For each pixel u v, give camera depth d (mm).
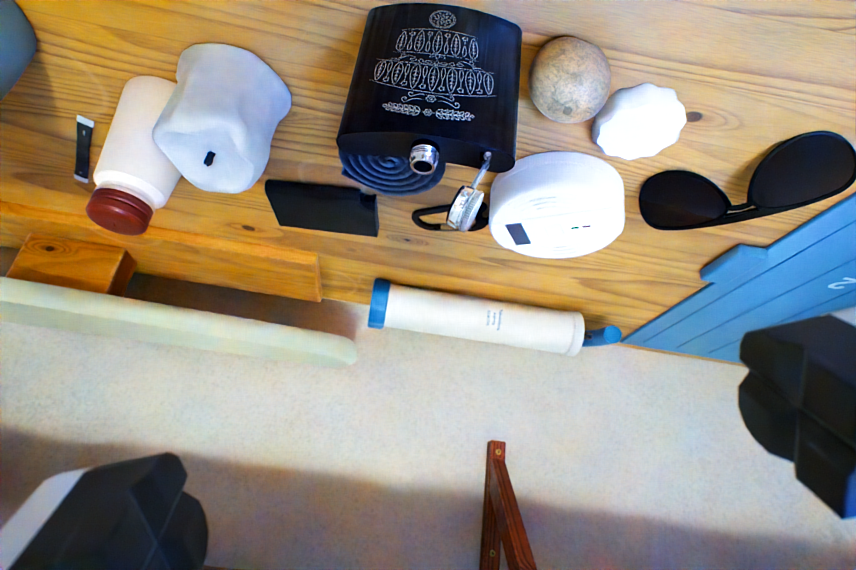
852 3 263
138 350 659
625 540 642
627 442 695
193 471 610
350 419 659
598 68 277
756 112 331
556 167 379
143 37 337
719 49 294
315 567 586
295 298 687
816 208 411
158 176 354
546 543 629
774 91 315
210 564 574
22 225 584
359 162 378
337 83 353
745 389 71
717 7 272
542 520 639
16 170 508
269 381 665
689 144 364
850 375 54
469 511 632
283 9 305
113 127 355
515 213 406
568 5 281
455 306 615
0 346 640
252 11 309
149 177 348
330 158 430
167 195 367
